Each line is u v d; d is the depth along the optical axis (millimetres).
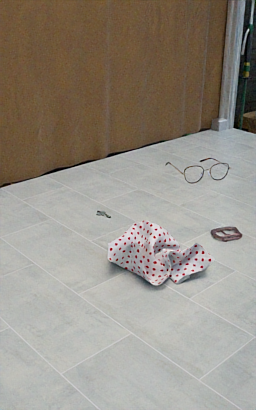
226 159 1391
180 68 1477
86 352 661
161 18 1373
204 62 1551
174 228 999
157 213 1061
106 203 1104
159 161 1364
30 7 1072
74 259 882
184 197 1142
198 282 822
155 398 588
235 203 1116
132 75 1360
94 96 1293
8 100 1123
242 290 801
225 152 1448
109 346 673
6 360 642
